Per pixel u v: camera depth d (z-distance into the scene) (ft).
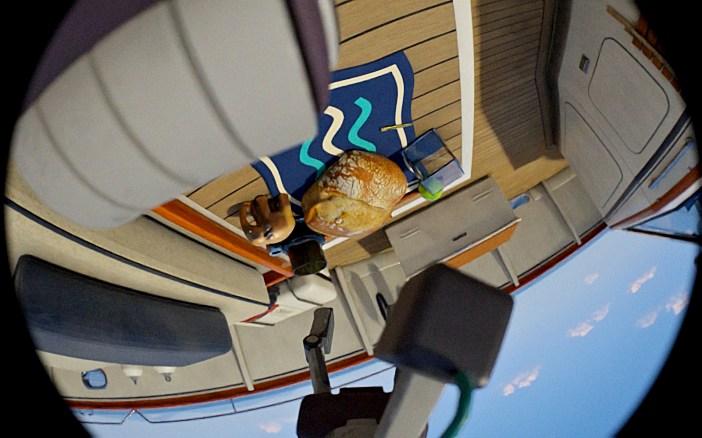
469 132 2.043
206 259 1.848
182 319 1.526
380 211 1.817
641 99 2.667
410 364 0.181
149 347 1.232
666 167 2.490
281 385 7.271
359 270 9.342
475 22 3.467
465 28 1.256
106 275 1.127
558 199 9.752
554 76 4.600
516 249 9.410
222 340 1.749
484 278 9.125
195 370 6.987
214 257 1.952
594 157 5.021
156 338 1.274
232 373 7.231
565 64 4.091
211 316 1.779
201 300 1.749
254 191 1.728
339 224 1.772
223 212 1.774
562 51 3.958
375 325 8.523
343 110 1.461
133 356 1.268
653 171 2.980
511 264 9.213
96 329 0.944
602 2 2.385
